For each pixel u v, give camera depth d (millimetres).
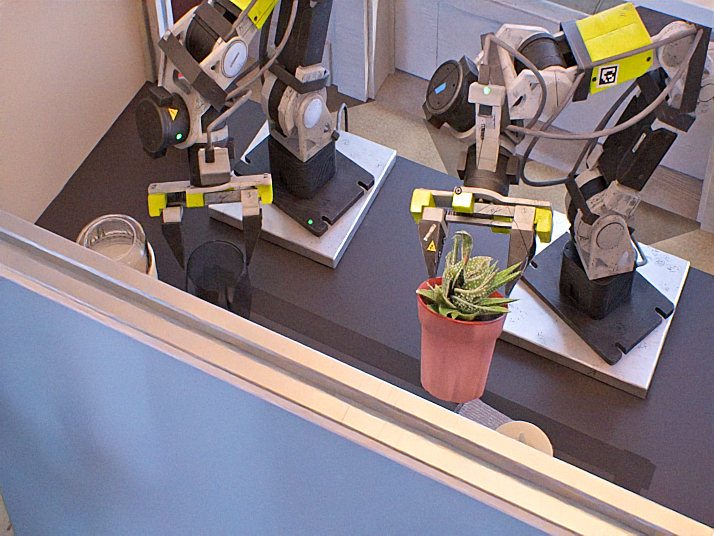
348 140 1847
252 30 1534
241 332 823
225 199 1593
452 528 771
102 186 1825
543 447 1341
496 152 1367
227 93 1534
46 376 912
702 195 2721
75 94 1794
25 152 1717
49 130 1756
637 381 1563
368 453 768
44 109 1732
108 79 1864
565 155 2900
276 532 881
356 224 1750
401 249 1735
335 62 3037
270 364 818
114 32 1847
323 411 782
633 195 1504
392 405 784
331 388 803
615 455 1518
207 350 814
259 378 799
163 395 847
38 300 854
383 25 2973
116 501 975
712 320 1645
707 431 1537
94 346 854
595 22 1400
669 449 1522
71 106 1792
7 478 1049
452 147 2933
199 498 907
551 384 1586
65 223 1780
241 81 3096
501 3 2821
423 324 1333
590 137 1328
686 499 1478
